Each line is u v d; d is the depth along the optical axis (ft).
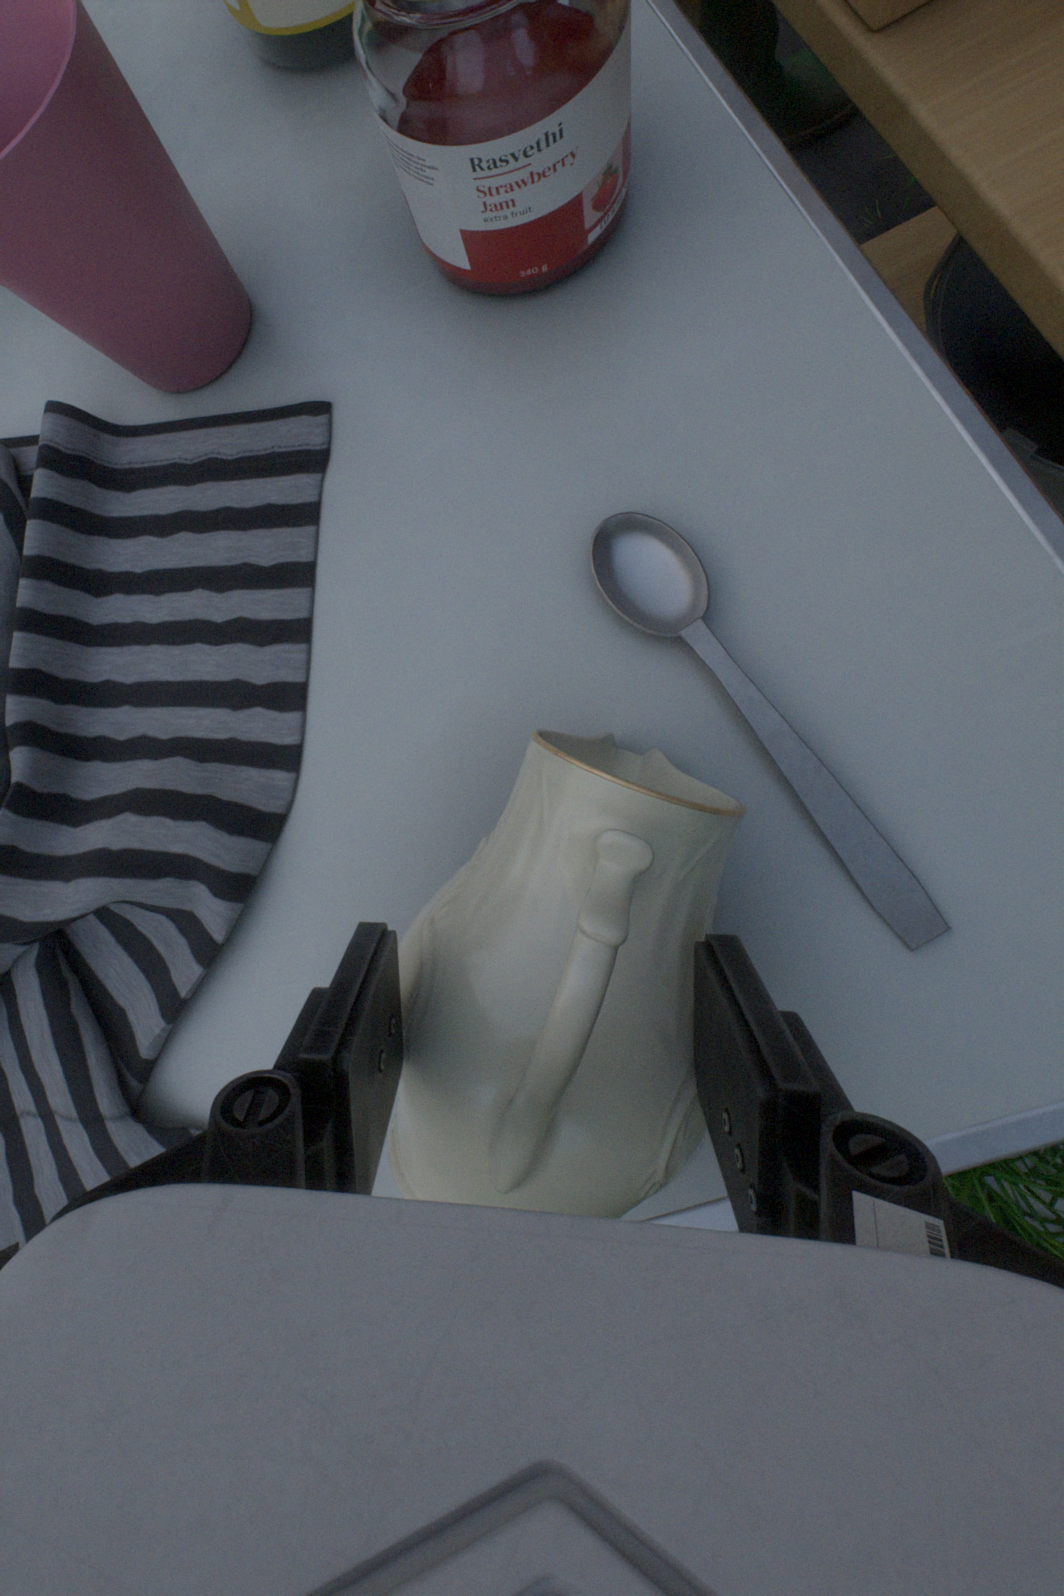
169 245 0.712
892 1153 0.275
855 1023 0.569
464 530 0.753
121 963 0.756
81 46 0.564
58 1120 0.717
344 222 0.884
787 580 0.652
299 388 0.852
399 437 0.799
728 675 0.619
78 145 0.585
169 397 0.907
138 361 0.817
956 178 0.762
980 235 0.765
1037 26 0.755
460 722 0.712
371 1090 0.373
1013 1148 0.525
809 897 0.596
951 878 0.571
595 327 0.758
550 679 0.695
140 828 0.713
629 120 0.673
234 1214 0.206
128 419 0.919
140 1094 0.724
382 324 0.836
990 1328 0.168
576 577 0.708
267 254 0.909
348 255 0.871
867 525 0.642
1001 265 0.756
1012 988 0.546
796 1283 0.179
